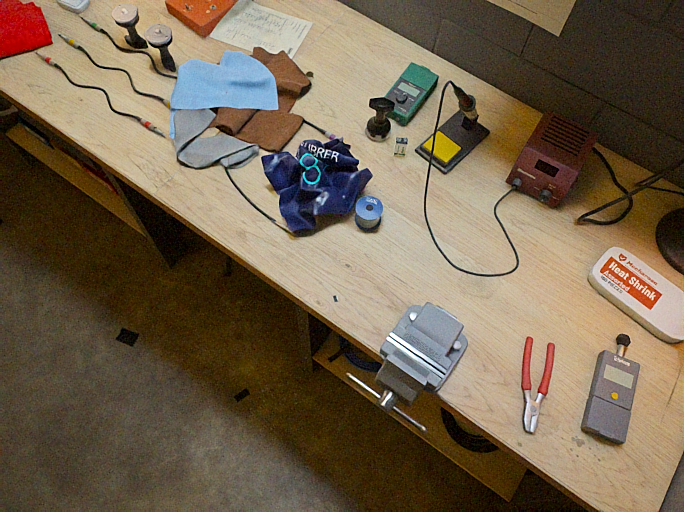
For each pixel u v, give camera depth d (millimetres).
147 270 2054
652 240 1159
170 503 1723
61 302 1986
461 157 1214
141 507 1715
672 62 1027
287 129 1223
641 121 1157
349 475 1781
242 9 1385
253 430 1827
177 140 1197
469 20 1226
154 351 1925
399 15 1337
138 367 1899
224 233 1120
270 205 1153
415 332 917
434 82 1281
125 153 1192
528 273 1112
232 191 1163
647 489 947
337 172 1182
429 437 1633
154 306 1995
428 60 1348
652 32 1008
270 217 1130
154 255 2081
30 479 1735
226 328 1972
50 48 1308
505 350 1041
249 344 1951
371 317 1057
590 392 1004
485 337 1050
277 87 1257
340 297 1072
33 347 1912
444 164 1187
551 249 1138
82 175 1965
